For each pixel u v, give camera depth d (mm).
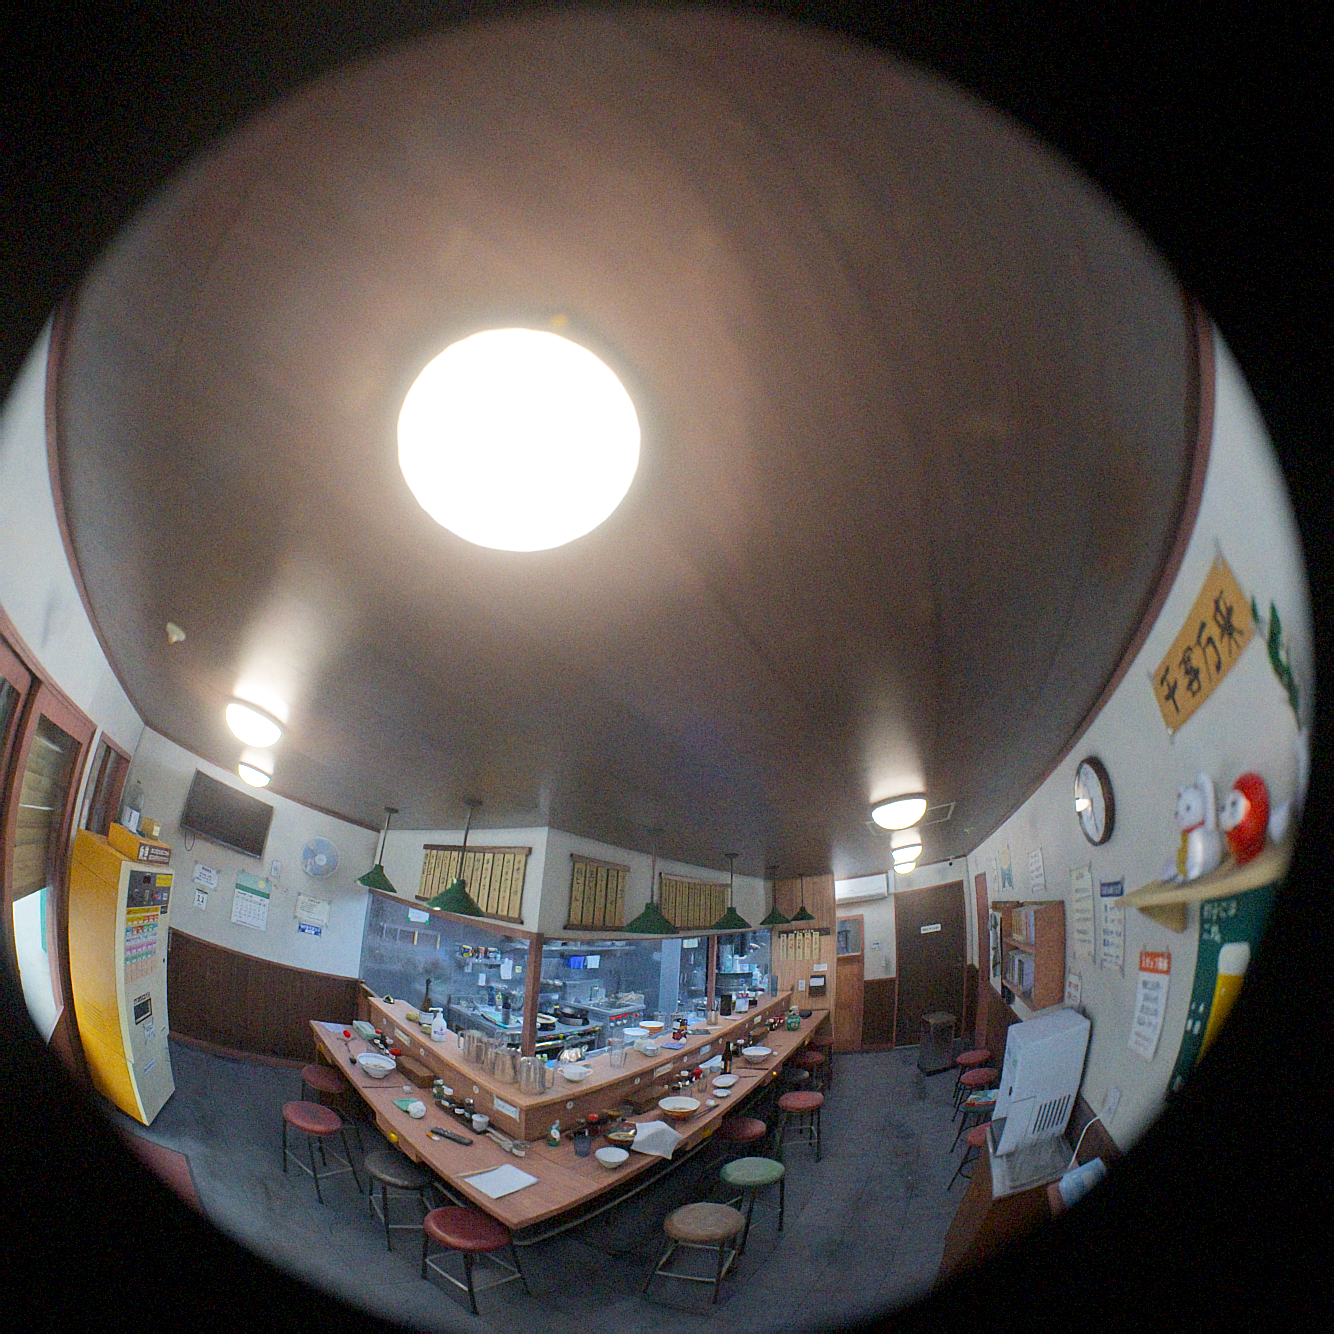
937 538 431
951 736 926
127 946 573
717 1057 2105
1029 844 1475
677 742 1005
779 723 893
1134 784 518
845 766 1113
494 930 1879
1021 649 590
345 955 2464
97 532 351
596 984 4424
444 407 275
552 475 322
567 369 275
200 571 517
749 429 359
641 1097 1443
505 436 288
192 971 1327
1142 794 473
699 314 264
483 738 1067
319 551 508
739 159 131
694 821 1718
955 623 561
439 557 528
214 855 1881
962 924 3383
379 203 142
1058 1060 421
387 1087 1129
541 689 823
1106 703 664
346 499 433
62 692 462
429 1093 1215
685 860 2802
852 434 342
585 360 286
